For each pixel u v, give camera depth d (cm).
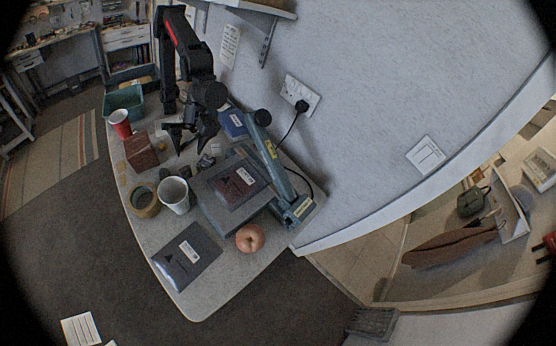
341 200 61.8
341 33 35.7
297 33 44.0
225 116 63.9
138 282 63.0
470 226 65.5
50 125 79.9
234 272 36.1
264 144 41.5
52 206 52.9
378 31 29.3
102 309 39.8
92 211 72.1
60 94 104.8
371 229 54.4
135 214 35.0
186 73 29.9
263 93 66.3
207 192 41.7
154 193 36.9
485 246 47.1
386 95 35.9
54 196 57.4
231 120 63.5
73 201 66.4
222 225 37.7
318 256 114.7
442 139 29.3
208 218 40.3
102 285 49.1
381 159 44.1
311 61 46.0
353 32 33.6
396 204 43.7
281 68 54.6
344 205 61.8
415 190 37.7
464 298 35.1
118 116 42.1
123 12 122.4
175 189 39.7
